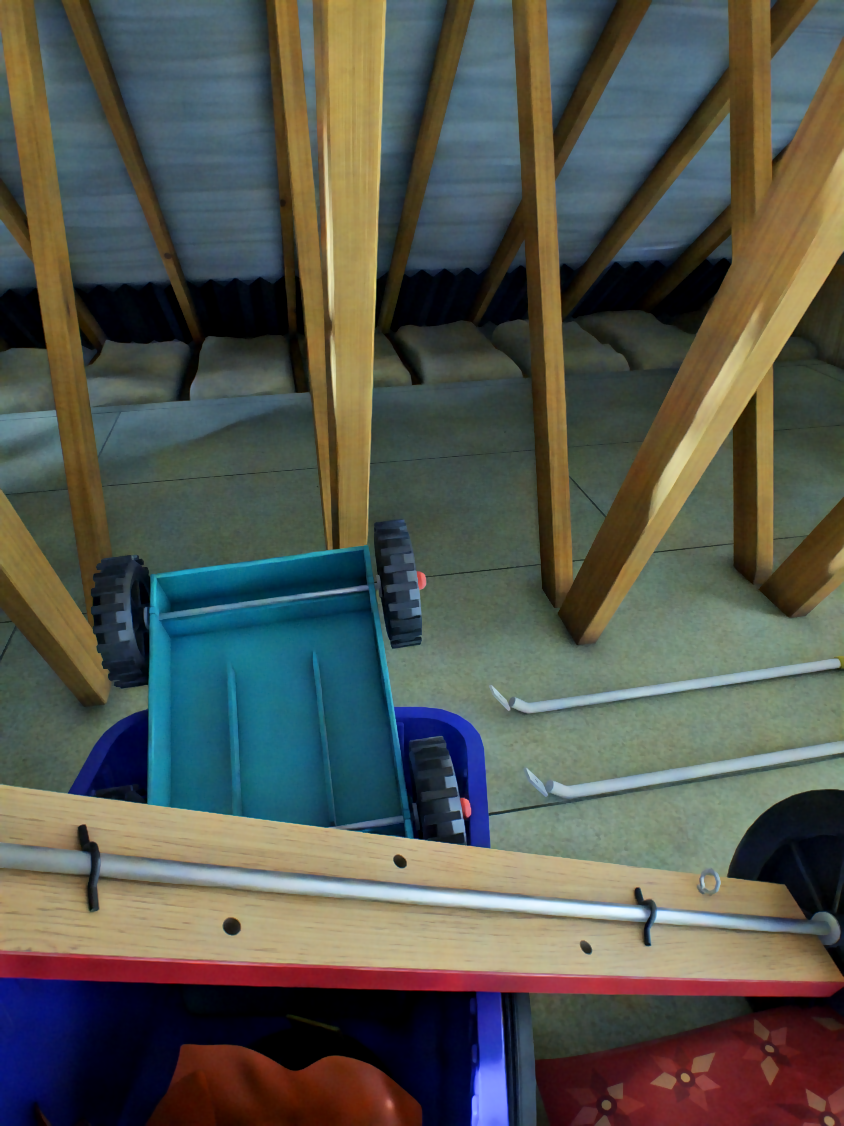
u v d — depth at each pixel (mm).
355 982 446
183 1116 514
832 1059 620
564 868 589
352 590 728
